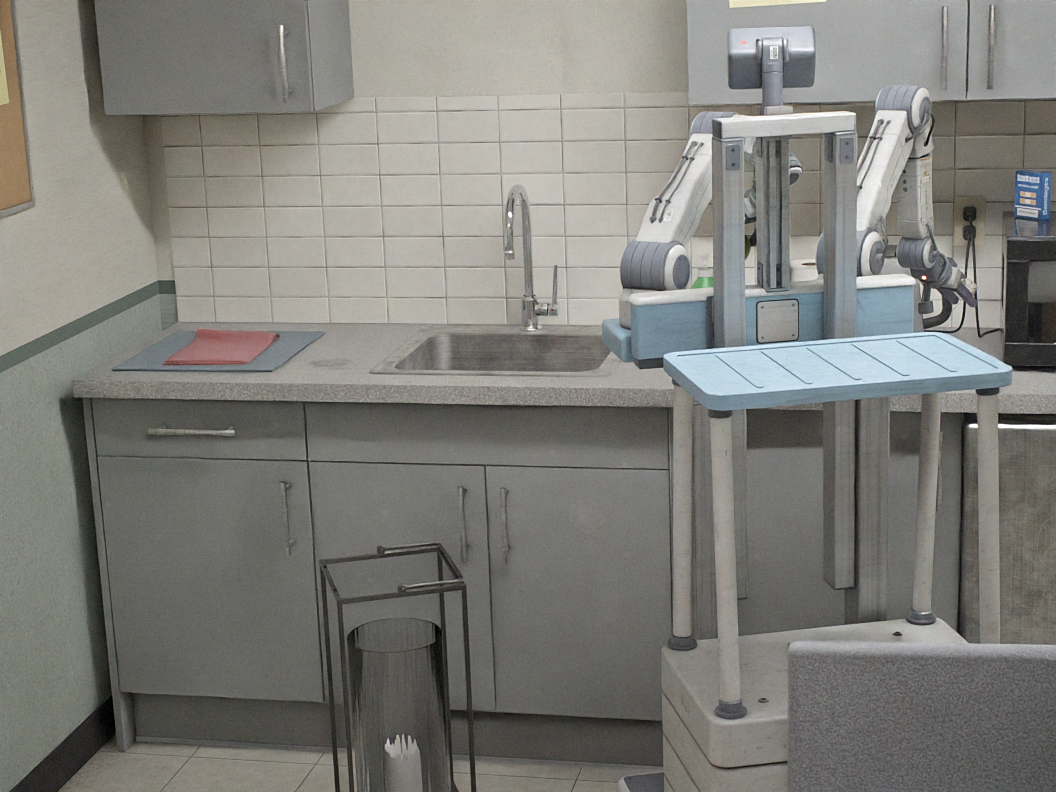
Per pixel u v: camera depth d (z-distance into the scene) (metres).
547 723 4.278
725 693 3.010
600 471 4.031
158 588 4.330
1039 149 4.225
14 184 4.002
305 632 4.278
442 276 4.597
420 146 4.527
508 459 4.068
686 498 3.210
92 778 4.328
